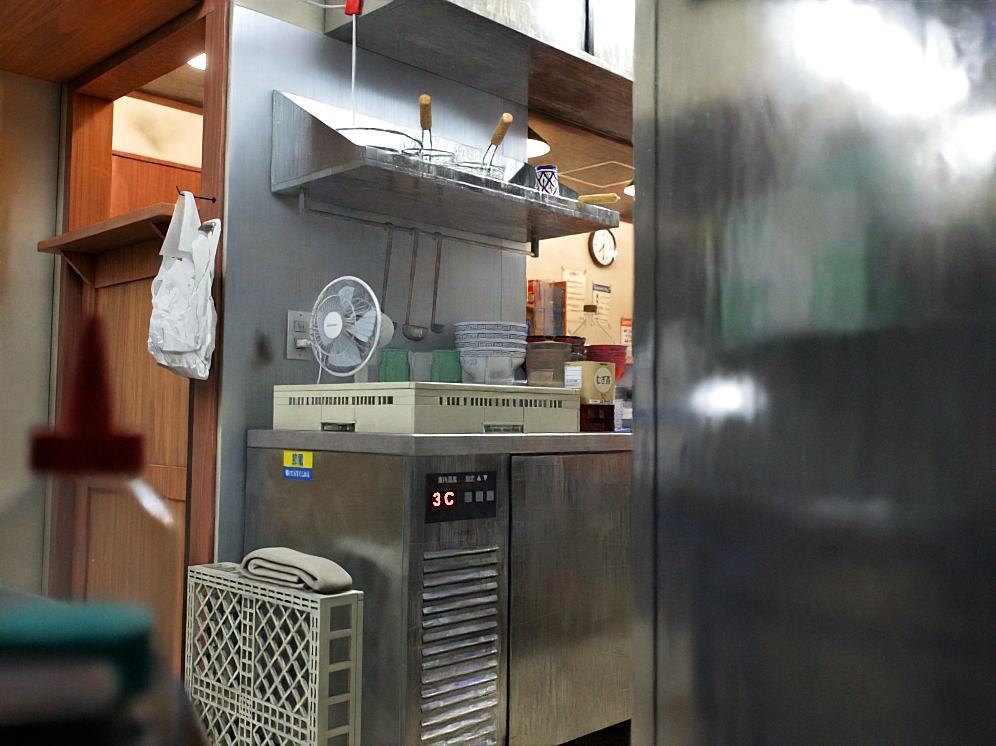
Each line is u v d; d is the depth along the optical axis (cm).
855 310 68.2
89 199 288.8
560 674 207.4
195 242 211.8
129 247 264.5
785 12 73.3
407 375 258.1
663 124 80.8
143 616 25.6
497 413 200.5
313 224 237.9
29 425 286.6
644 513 79.9
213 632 201.0
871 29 68.4
